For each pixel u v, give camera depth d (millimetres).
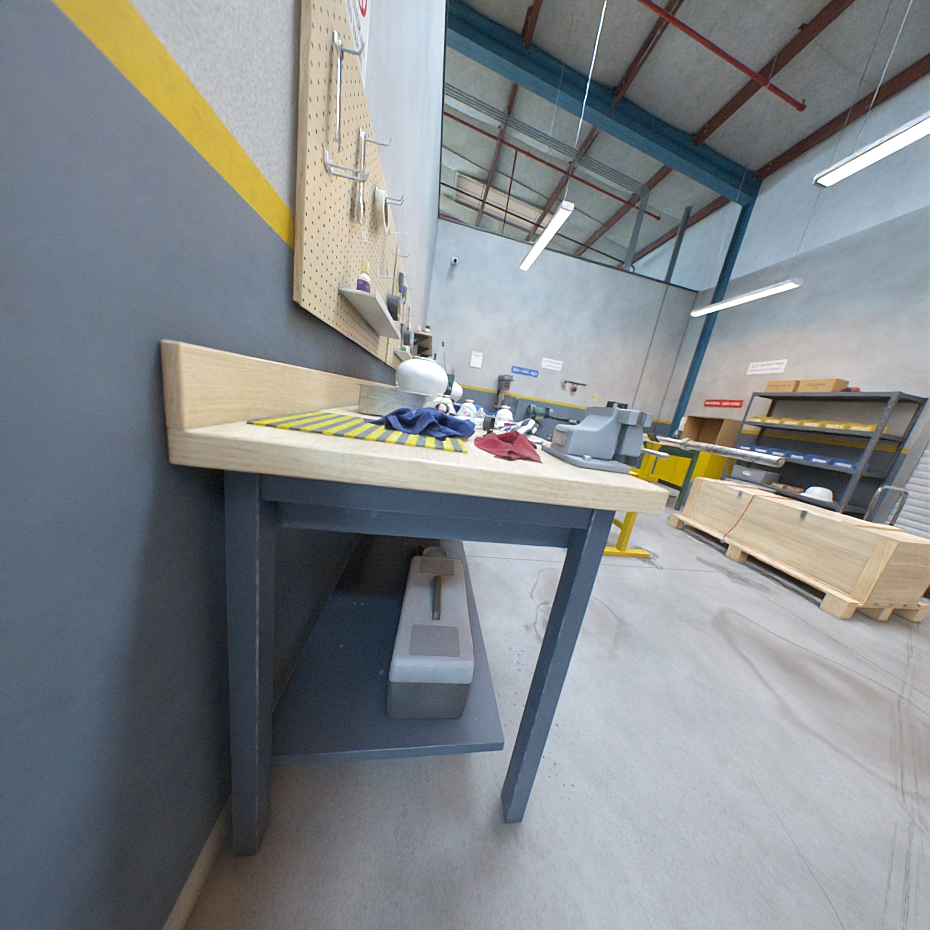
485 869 532
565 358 5082
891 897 584
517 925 480
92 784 264
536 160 5098
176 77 253
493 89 4166
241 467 307
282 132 409
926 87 2868
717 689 1006
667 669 1055
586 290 4851
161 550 303
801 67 3135
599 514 441
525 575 1499
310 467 318
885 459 2809
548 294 4772
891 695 1113
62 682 229
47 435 200
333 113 511
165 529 305
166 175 256
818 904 559
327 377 659
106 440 237
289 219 455
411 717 610
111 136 213
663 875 562
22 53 166
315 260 519
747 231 4426
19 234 174
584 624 1214
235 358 349
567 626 487
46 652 216
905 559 1551
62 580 220
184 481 321
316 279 533
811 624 1498
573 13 2976
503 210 6025
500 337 4822
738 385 4253
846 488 2780
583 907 509
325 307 591
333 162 538
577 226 6487
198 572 361
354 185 661
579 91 3765
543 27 3383
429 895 495
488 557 1612
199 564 361
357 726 581
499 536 479
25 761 212
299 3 408
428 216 2762
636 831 617
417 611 708
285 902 465
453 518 458
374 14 695
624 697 917
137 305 247
